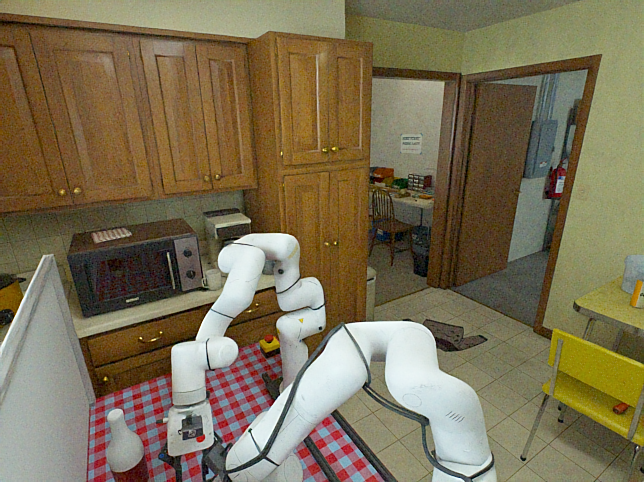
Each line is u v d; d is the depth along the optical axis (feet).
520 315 10.365
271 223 6.484
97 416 3.923
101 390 5.218
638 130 6.918
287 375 3.908
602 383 4.765
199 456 3.413
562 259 8.585
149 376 5.551
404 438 6.442
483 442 1.745
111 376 5.238
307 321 3.769
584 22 7.340
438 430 1.768
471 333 9.556
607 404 5.157
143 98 5.358
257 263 3.107
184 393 2.562
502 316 10.338
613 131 7.261
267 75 5.453
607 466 5.826
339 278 7.093
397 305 11.117
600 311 5.940
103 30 4.904
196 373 2.618
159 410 3.983
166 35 5.196
